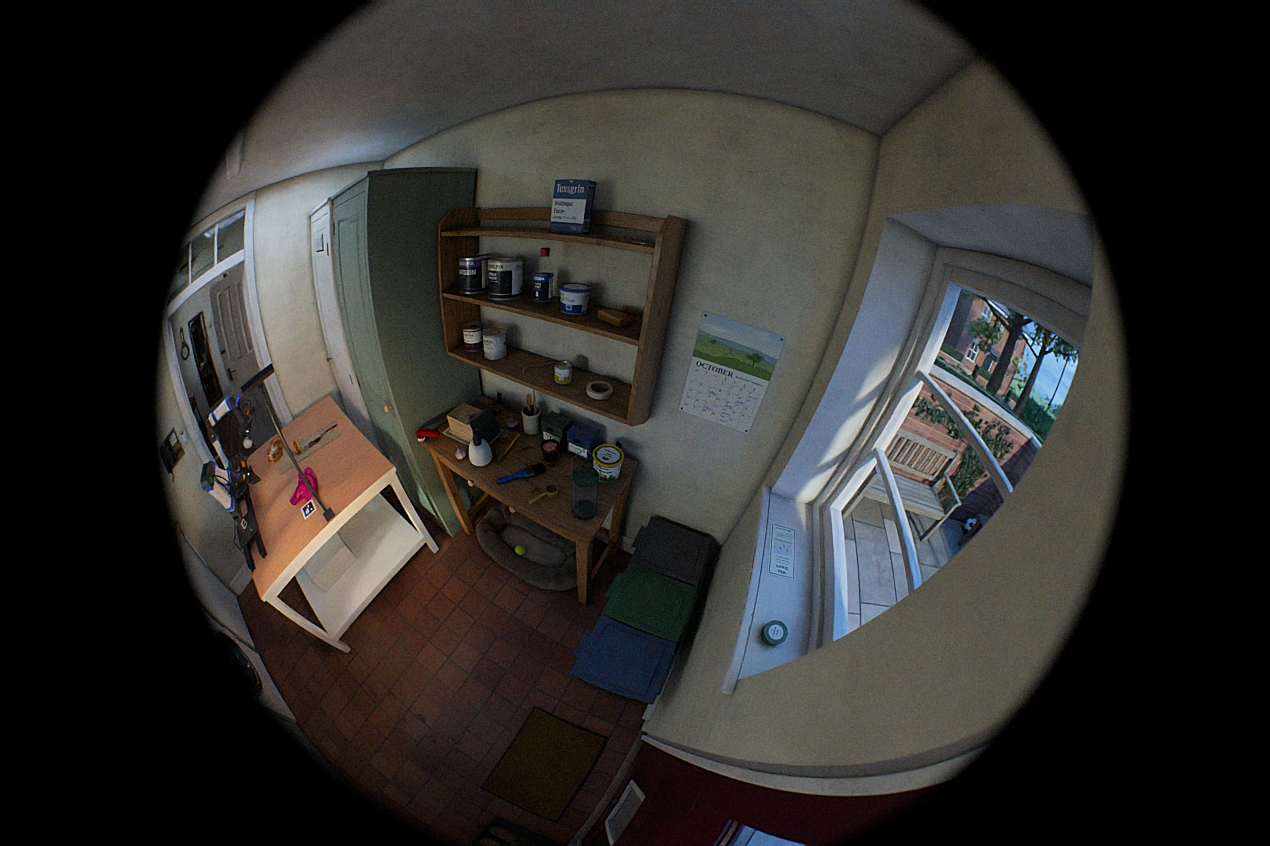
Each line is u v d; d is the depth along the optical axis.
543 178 0.972
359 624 0.930
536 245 1.132
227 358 0.835
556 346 1.340
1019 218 0.103
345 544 1.073
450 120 0.824
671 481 1.474
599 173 0.904
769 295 0.924
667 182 0.853
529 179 0.990
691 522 1.570
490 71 0.464
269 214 0.484
